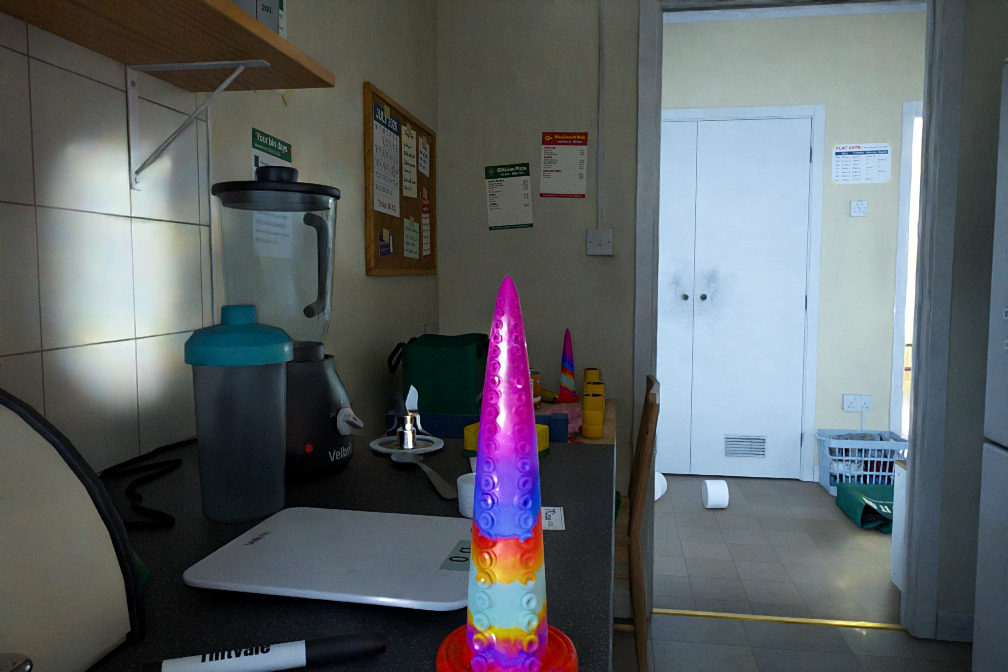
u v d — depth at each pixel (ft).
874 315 13.048
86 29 2.513
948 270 7.305
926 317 7.411
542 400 7.675
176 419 3.323
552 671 1.344
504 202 7.950
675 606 8.327
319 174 4.869
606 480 2.764
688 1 7.521
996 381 6.301
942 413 7.413
